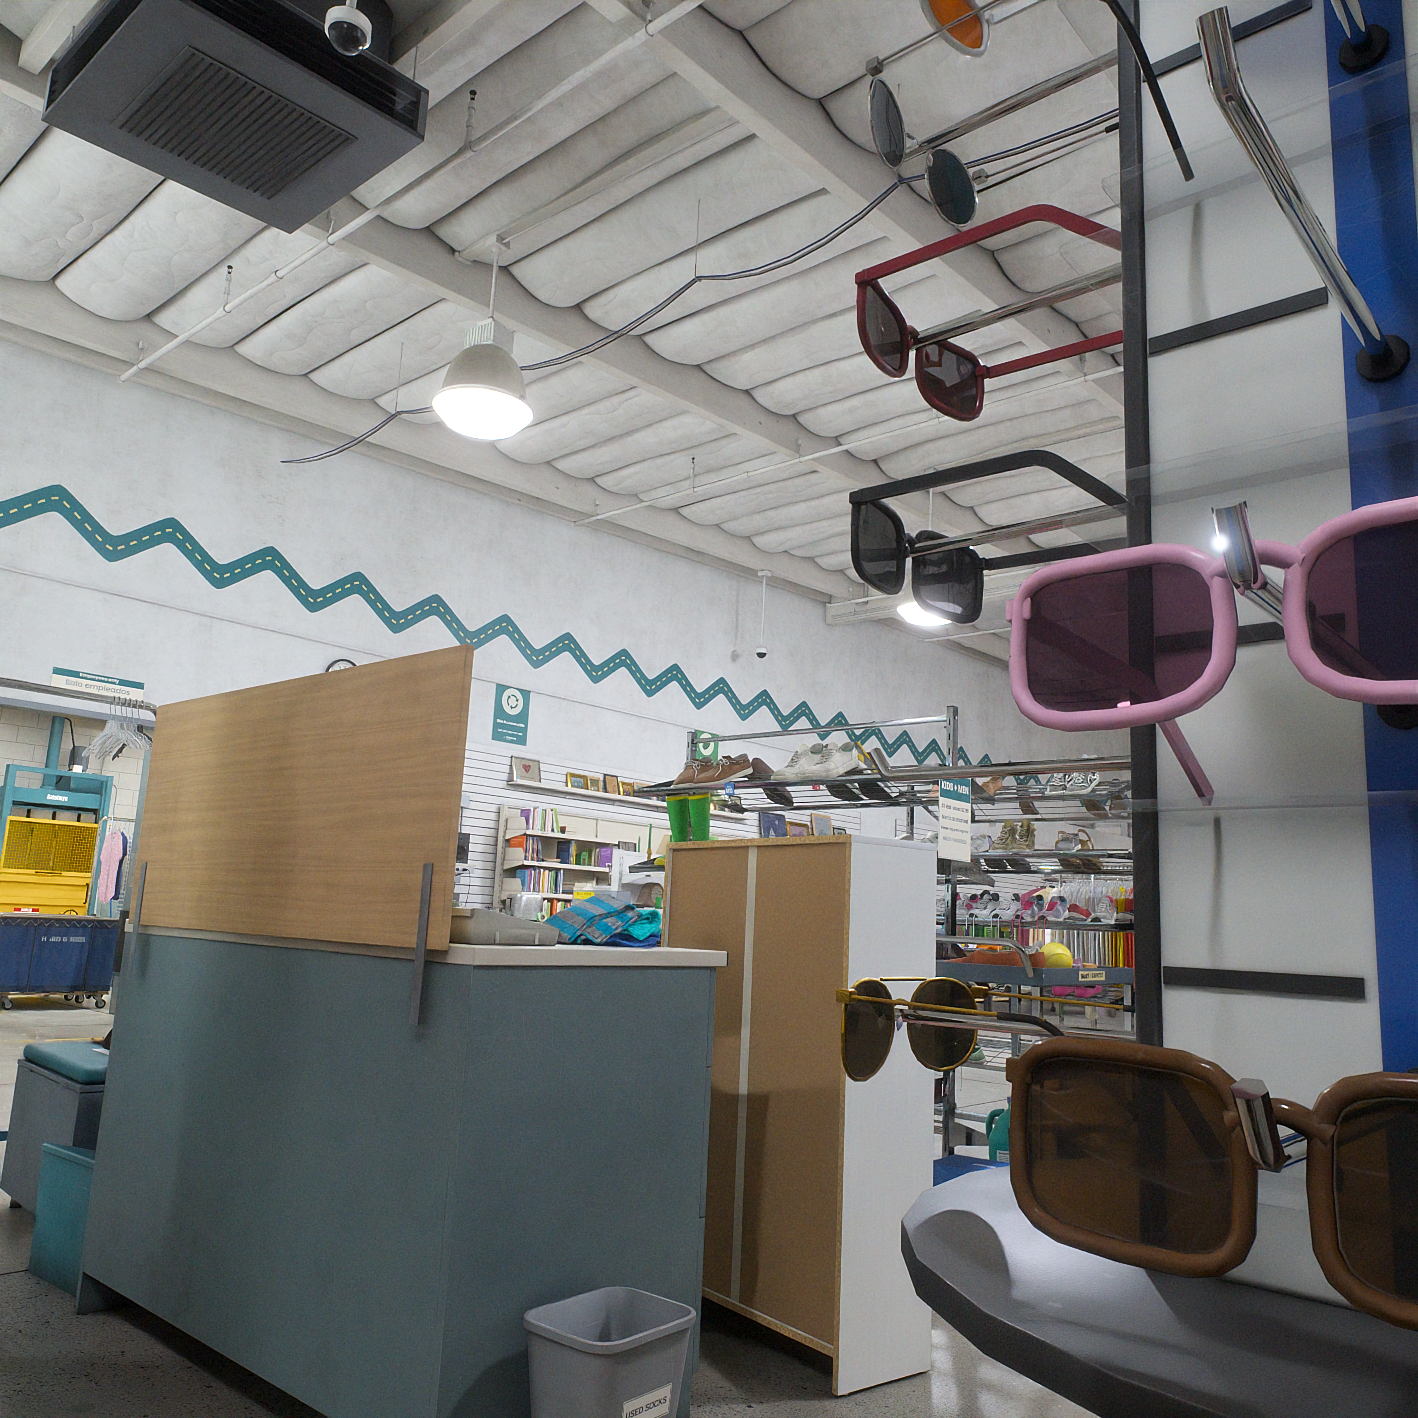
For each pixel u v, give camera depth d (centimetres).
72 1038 731.7
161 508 859.7
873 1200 238.9
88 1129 300.4
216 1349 213.3
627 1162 203.9
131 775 1463.1
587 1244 195.5
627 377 810.1
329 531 964.3
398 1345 179.1
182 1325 222.7
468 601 1067.3
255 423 922.2
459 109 572.7
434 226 680.5
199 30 431.4
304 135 491.0
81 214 661.0
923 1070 252.2
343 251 698.8
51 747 1352.3
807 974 253.1
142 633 841.6
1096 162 605.9
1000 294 706.0
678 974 217.8
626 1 466.0
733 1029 270.3
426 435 968.5
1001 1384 238.5
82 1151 292.0
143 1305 234.0
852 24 508.9
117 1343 238.0
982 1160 338.0
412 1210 182.3
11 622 777.0
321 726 221.2
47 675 791.1
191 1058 237.9
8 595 777.0
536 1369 175.2
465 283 702.4
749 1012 266.6
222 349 838.4
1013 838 544.0
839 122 572.0
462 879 1034.0
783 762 1407.5
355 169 515.2
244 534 907.4
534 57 535.8
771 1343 255.7
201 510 882.8
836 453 995.2
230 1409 209.7
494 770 1071.4
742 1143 261.9
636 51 527.0
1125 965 670.2
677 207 643.3
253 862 229.9
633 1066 207.0
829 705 1491.2
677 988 217.2
